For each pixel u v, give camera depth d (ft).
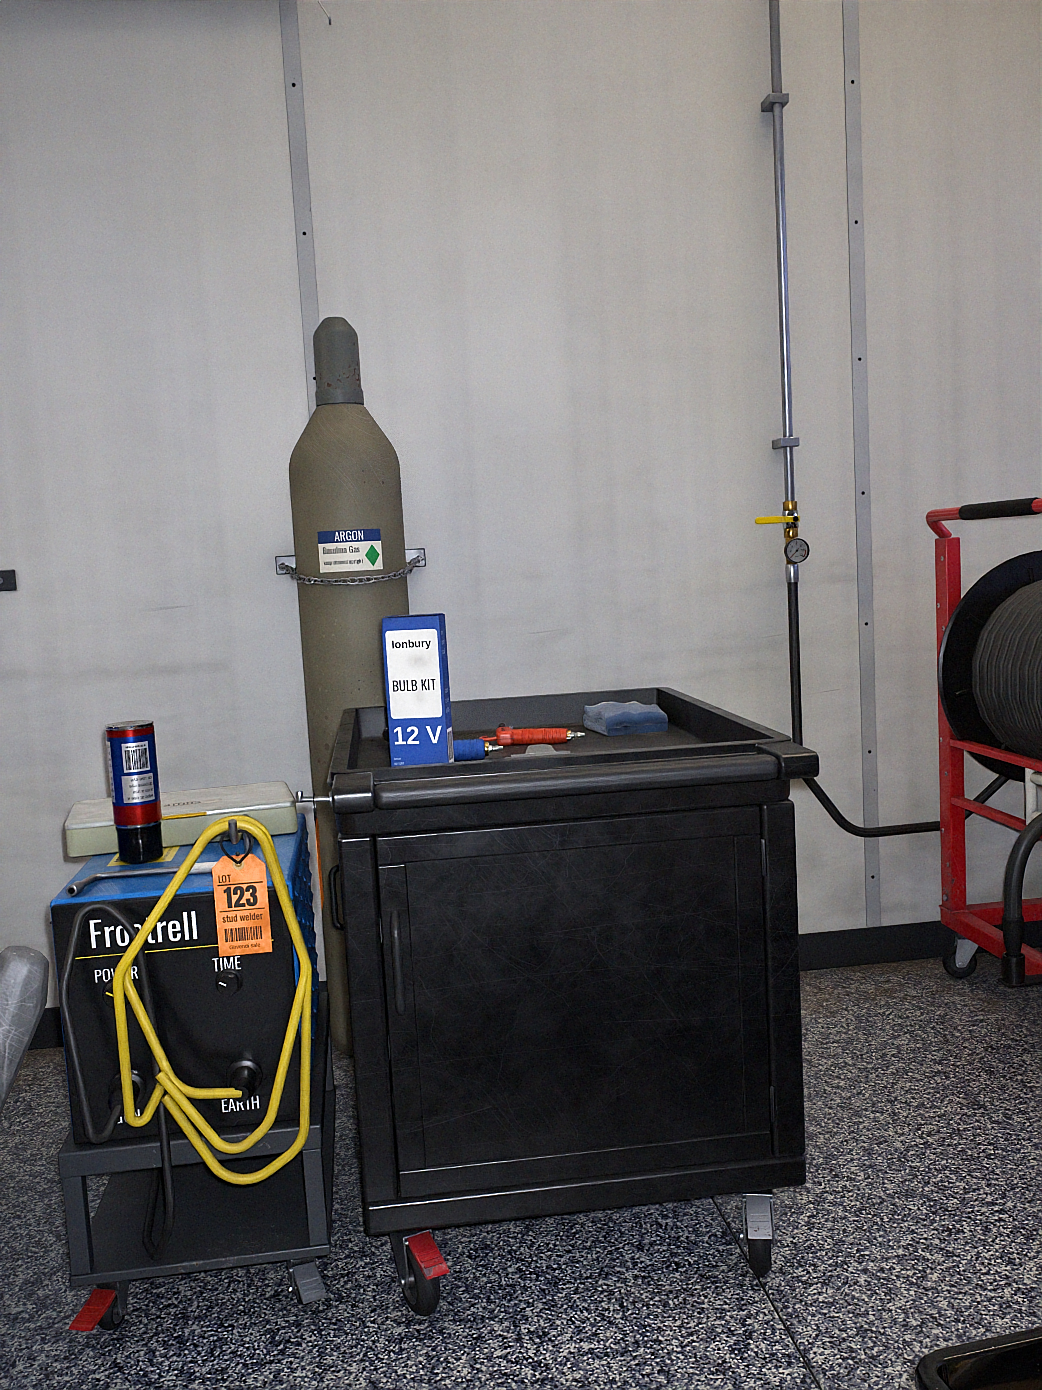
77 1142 5.309
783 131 8.955
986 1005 8.702
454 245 8.720
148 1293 5.752
